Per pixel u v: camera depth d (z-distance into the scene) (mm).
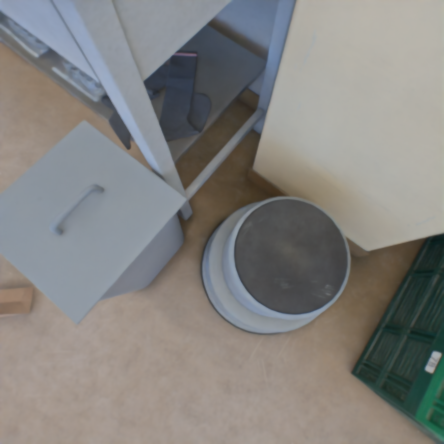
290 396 839
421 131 427
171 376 847
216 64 777
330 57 428
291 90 539
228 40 804
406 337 752
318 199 823
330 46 414
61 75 754
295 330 894
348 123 511
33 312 891
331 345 883
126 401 825
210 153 1072
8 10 361
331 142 584
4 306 804
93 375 843
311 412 828
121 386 836
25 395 825
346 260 559
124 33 299
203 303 912
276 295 536
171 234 711
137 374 847
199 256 956
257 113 955
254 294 535
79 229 544
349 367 866
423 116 406
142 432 804
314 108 538
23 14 335
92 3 244
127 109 370
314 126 579
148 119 420
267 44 831
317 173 715
